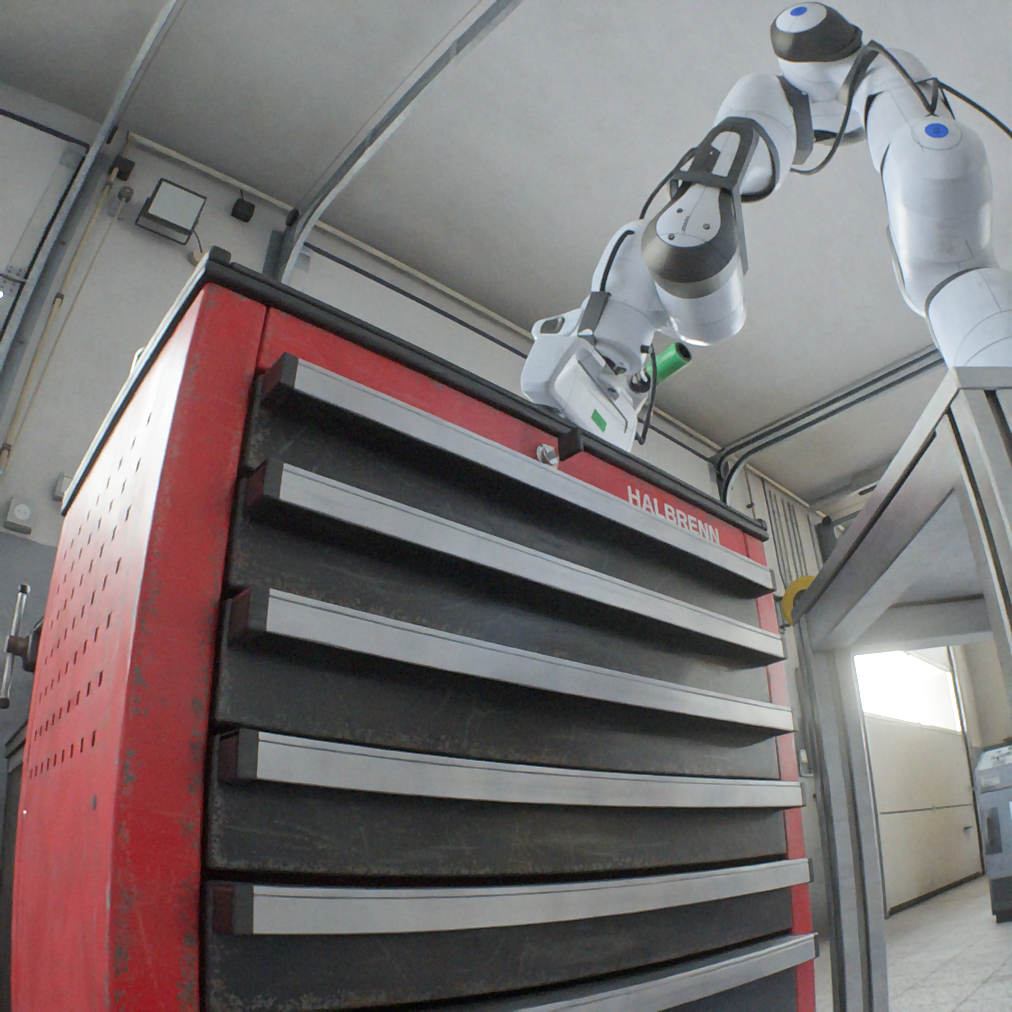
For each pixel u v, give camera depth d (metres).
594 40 2.483
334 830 0.410
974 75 2.430
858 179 3.050
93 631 0.474
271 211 3.129
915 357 3.984
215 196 2.933
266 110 2.699
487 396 0.632
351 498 0.465
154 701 0.369
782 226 3.360
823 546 5.965
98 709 0.410
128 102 2.432
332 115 2.760
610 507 0.648
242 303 0.495
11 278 2.115
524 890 0.447
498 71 2.614
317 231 3.285
